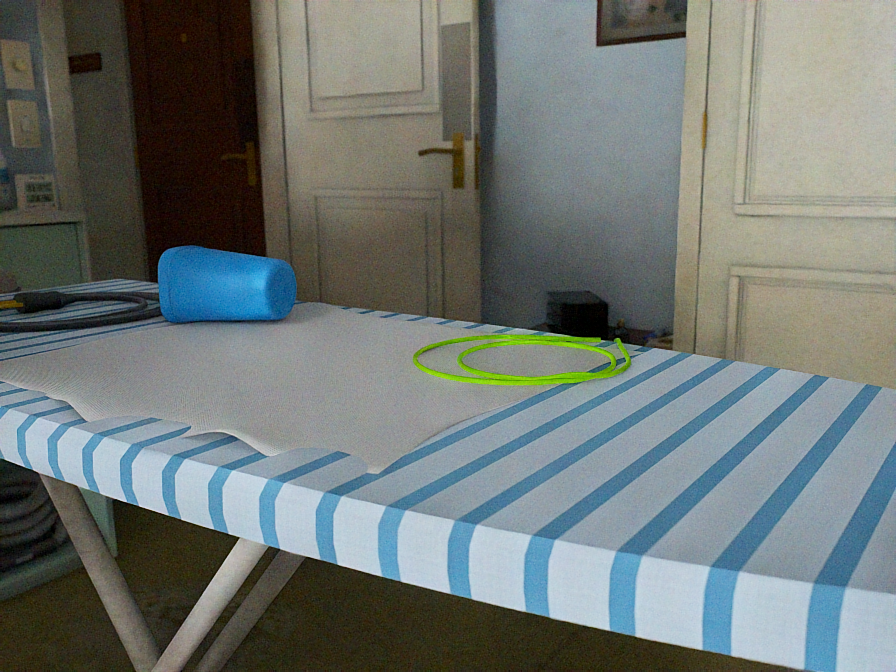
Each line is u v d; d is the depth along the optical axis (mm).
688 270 1682
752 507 315
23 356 585
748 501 321
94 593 1988
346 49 2700
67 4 3824
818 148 1498
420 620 1849
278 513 342
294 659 1711
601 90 2378
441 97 2524
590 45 2374
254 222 3341
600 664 1680
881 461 362
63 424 429
